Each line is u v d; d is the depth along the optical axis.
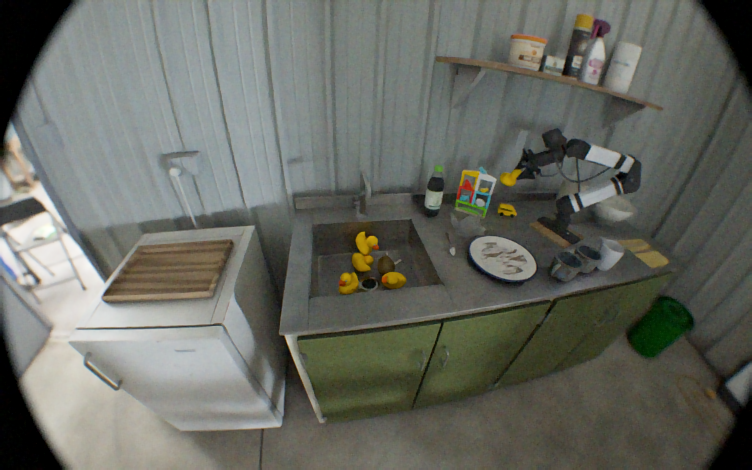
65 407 0.980
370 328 0.711
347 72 0.894
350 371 0.805
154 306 0.705
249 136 0.958
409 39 0.861
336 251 1.118
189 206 1.068
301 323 0.651
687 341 1.601
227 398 0.866
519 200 1.300
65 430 0.892
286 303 0.698
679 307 1.404
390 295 0.749
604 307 0.951
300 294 0.728
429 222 1.074
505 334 0.865
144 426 1.035
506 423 1.230
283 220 1.213
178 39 0.700
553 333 0.968
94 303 0.674
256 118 0.924
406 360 0.828
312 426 1.183
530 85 1.034
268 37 0.753
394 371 0.862
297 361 0.751
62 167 0.808
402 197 1.160
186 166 0.885
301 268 0.812
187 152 0.911
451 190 1.265
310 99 0.925
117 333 0.610
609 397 1.310
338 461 1.066
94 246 1.055
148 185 0.966
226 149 0.966
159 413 0.885
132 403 1.109
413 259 1.094
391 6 0.784
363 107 0.984
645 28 0.908
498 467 1.058
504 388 1.389
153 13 0.628
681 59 1.001
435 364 0.891
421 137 1.076
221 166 1.001
